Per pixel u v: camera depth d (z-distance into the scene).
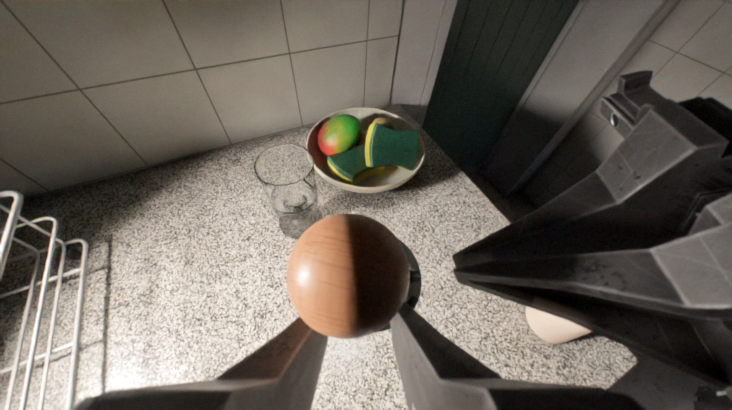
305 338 0.081
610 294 0.071
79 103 0.370
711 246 0.059
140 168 0.480
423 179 0.502
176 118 0.444
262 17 0.391
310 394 0.088
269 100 0.494
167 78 0.395
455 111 1.189
